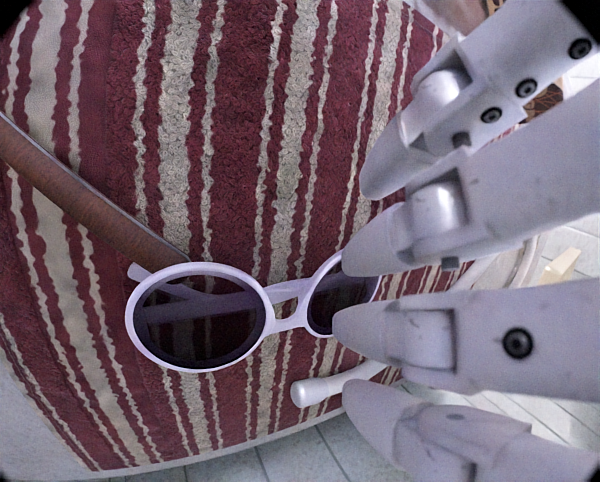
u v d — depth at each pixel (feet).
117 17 0.181
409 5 0.314
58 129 0.204
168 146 0.273
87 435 0.369
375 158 0.169
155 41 0.214
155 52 0.220
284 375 0.547
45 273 0.252
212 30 0.234
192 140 0.283
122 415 0.391
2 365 0.257
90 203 0.218
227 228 0.351
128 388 0.376
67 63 0.178
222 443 0.560
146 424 0.426
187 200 0.310
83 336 0.307
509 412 1.091
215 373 0.452
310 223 0.412
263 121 0.312
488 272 0.937
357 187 0.426
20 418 0.295
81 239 0.264
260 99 0.298
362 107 0.366
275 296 0.410
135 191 0.276
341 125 0.364
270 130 0.321
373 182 0.182
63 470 0.382
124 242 0.249
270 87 0.296
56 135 0.206
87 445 0.376
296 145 0.346
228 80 0.270
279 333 0.483
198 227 0.331
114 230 0.239
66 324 0.288
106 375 0.347
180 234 0.323
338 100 0.344
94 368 0.332
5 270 0.221
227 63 0.260
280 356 0.513
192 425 0.485
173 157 0.281
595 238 1.174
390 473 0.827
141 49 0.211
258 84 0.288
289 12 0.258
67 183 0.200
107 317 0.316
